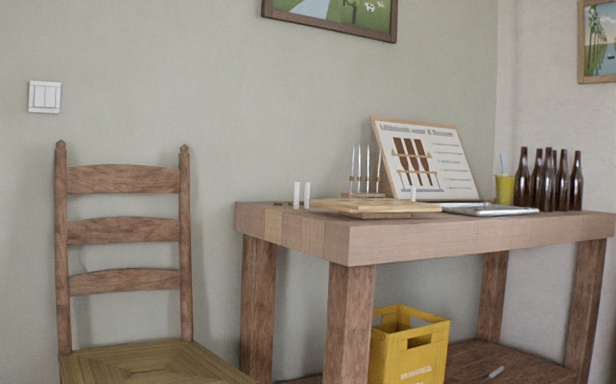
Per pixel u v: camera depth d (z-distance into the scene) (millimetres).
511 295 2410
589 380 2042
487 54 2272
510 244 1511
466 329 2343
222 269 1686
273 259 1653
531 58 2309
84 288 1397
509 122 2386
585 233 1750
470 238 1411
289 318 1834
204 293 1660
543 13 2241
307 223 1333
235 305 1720
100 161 1460
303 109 1795
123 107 1481
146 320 1566
